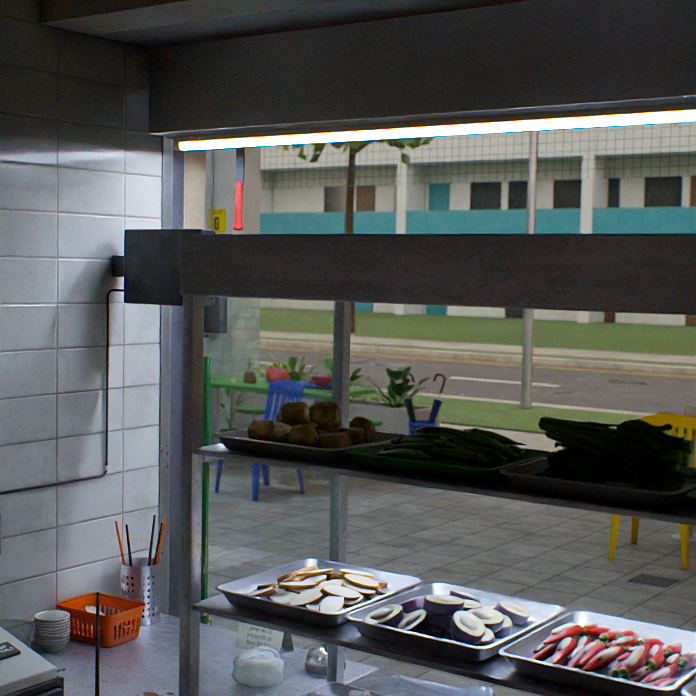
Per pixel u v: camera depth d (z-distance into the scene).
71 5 2.516
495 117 2.337
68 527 2.717
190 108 2.724
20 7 2.533
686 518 1.492
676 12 2.060
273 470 10.042
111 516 2.823
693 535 7.760
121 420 2.832
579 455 1.646
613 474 1.639
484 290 1.633
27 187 2.573
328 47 2.492
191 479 1.973
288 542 7.419
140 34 2.676
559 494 1.619
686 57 2.053
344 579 2.045
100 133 2.732
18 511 2.600
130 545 2.878
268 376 9.809
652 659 1.644
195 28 2.597
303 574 2.068
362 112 2.449
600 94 2.147
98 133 2.727
